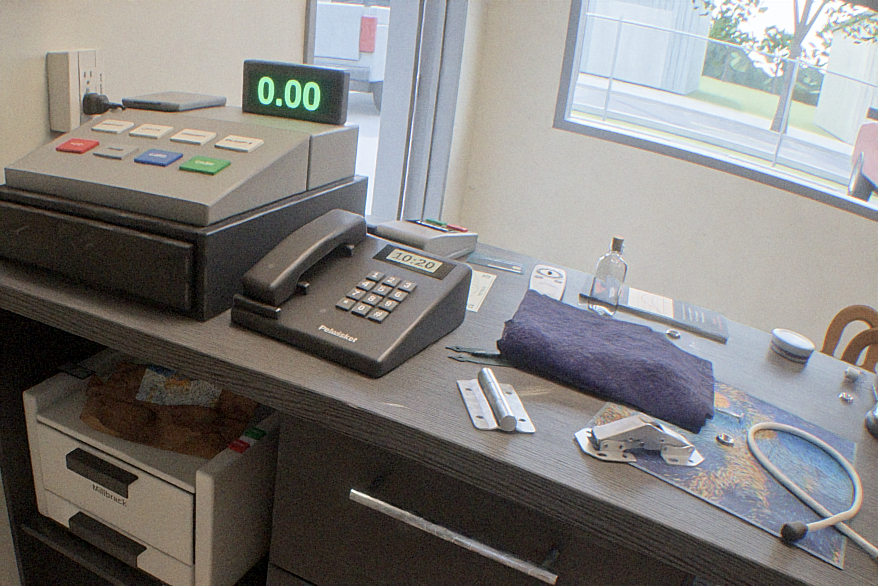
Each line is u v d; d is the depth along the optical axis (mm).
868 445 641
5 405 1124
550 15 2213
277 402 714
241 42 1333
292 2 1412
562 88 2316
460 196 2706
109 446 1057
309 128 897
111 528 1134
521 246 2690
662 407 658
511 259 1042
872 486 576
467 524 675
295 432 753
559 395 693
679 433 640
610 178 2364
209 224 764
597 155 2354
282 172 840
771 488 568
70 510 1184
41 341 1139
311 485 772
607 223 2445
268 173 817
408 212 2601
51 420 1113
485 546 627
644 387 671
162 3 1128
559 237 2582
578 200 2473
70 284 891
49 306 855
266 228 833
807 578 471
